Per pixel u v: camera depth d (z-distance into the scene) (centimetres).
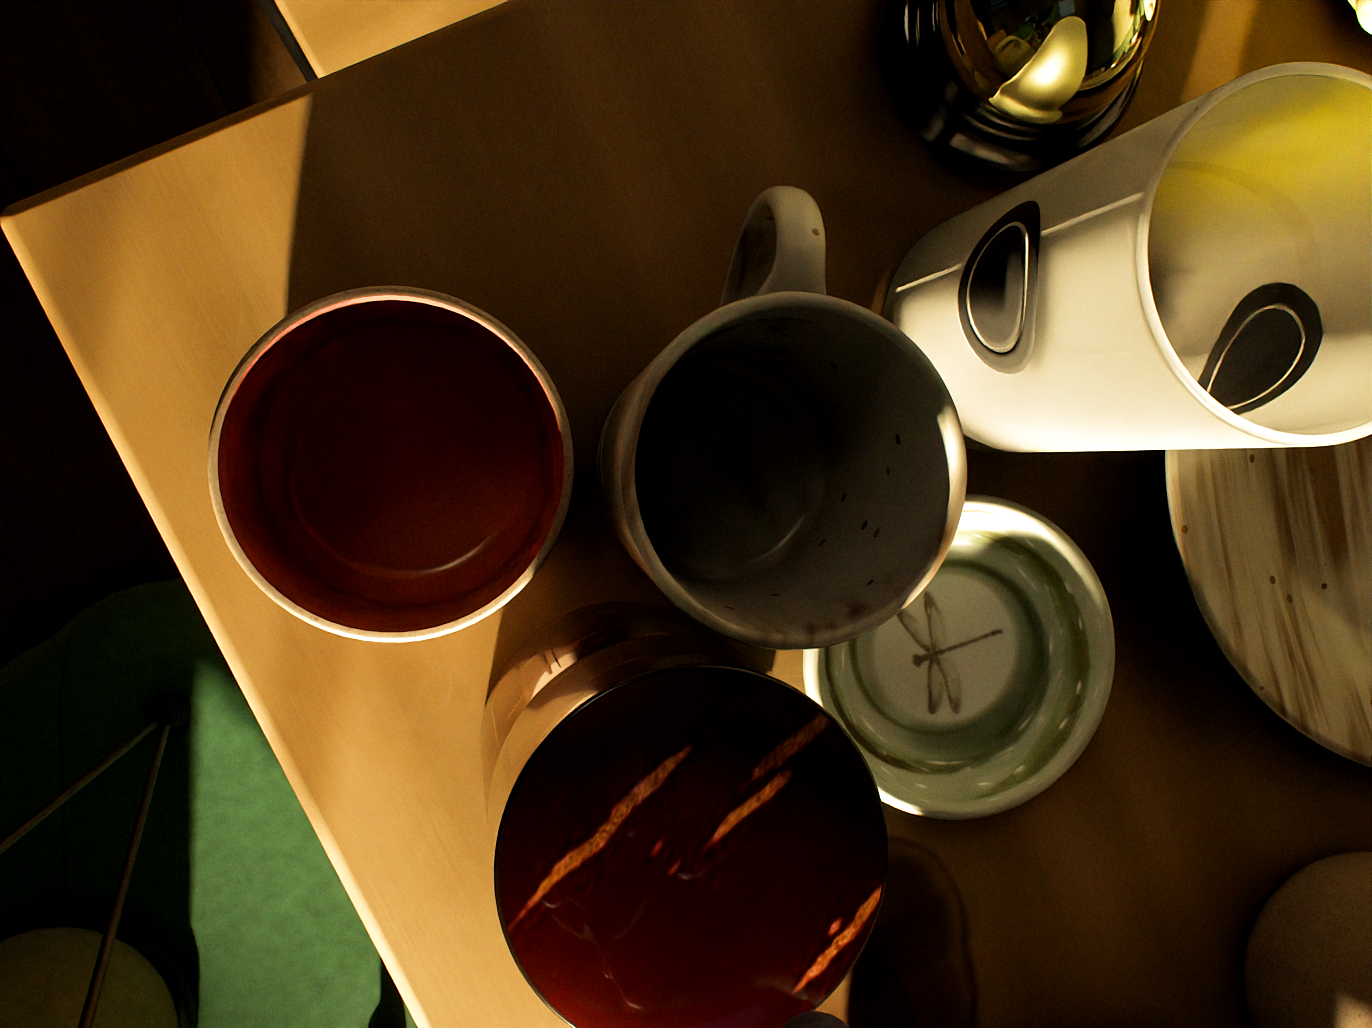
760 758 24.8
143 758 86.6
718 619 27.4
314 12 61.5
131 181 33.5
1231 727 40.0
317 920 89.1
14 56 100.7
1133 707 39.3
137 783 86.6
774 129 36.8
